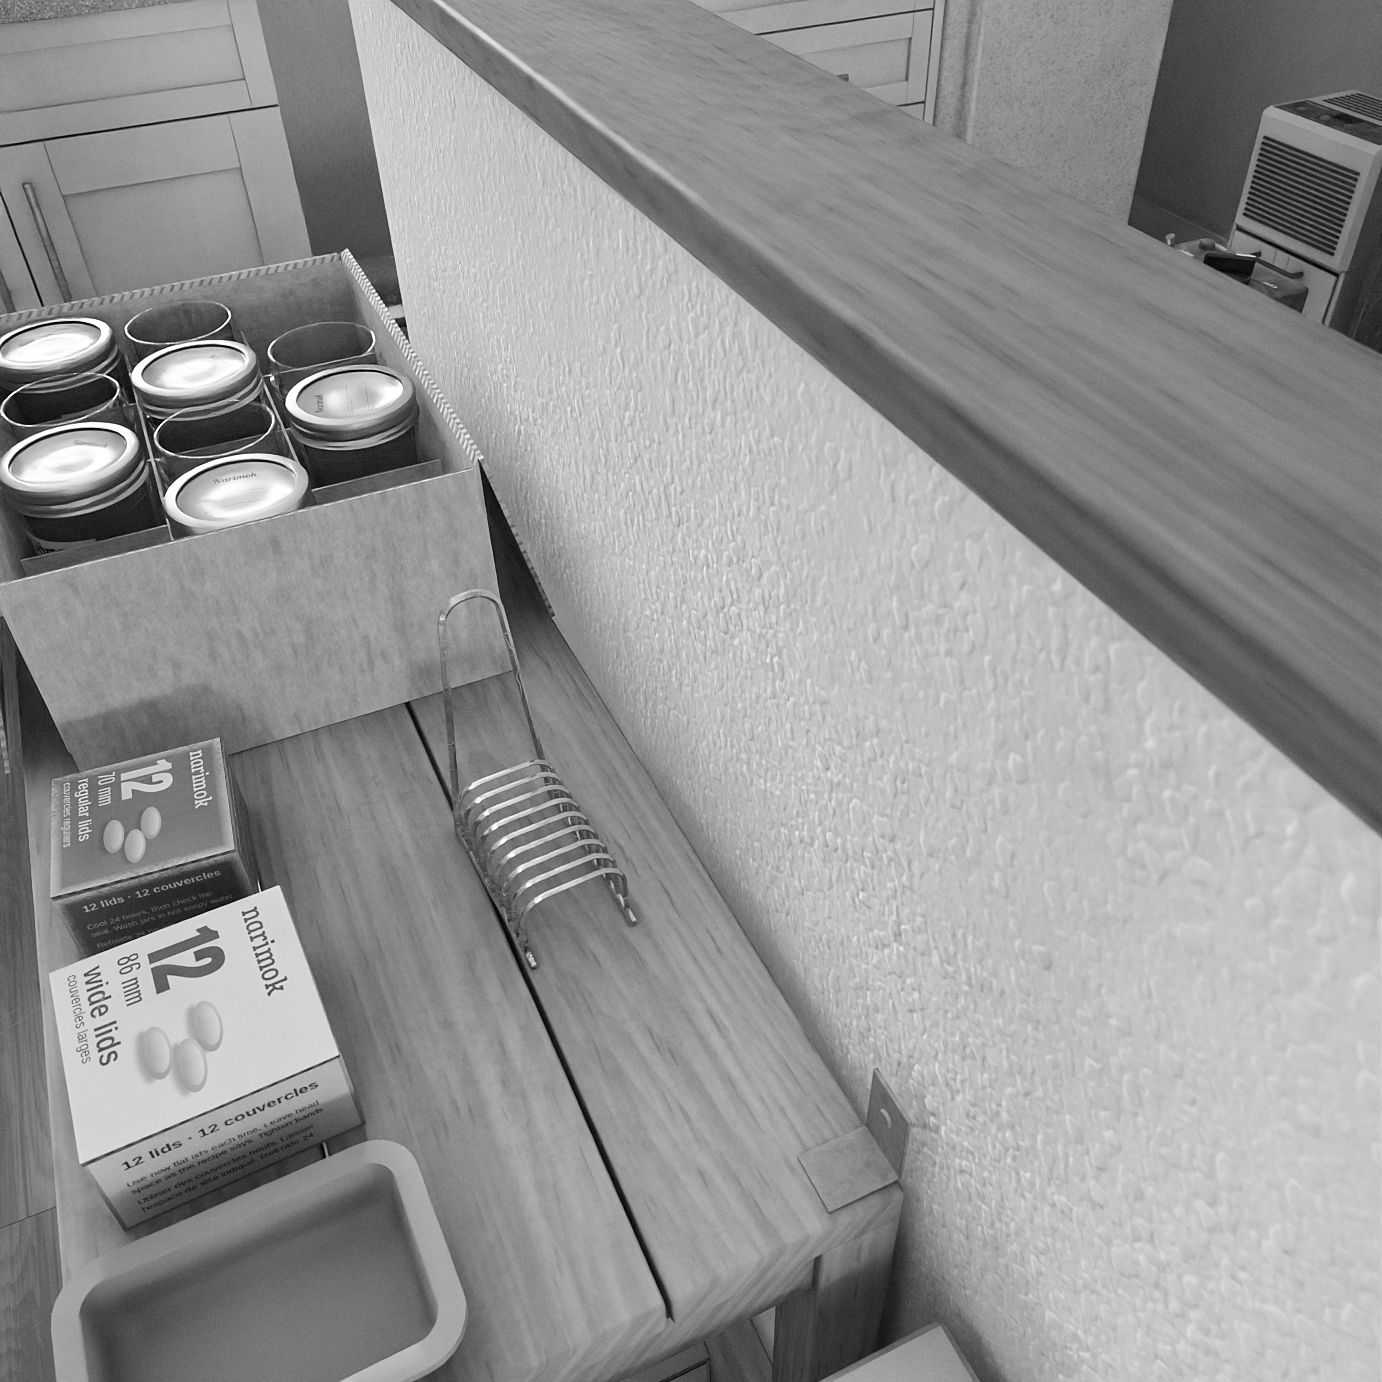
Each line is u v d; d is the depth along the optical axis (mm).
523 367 671
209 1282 435
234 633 623
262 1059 455
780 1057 505
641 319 486
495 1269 444
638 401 517
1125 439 281
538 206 565
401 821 608
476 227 676
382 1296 433
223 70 1690
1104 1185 349
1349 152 2235
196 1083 448
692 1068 502
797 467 397
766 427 409
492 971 540
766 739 494
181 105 1686
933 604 343
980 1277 452
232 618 620
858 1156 471
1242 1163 287
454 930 557
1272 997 261
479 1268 444
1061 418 289
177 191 1753
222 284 834
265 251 1842
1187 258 355
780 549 428
